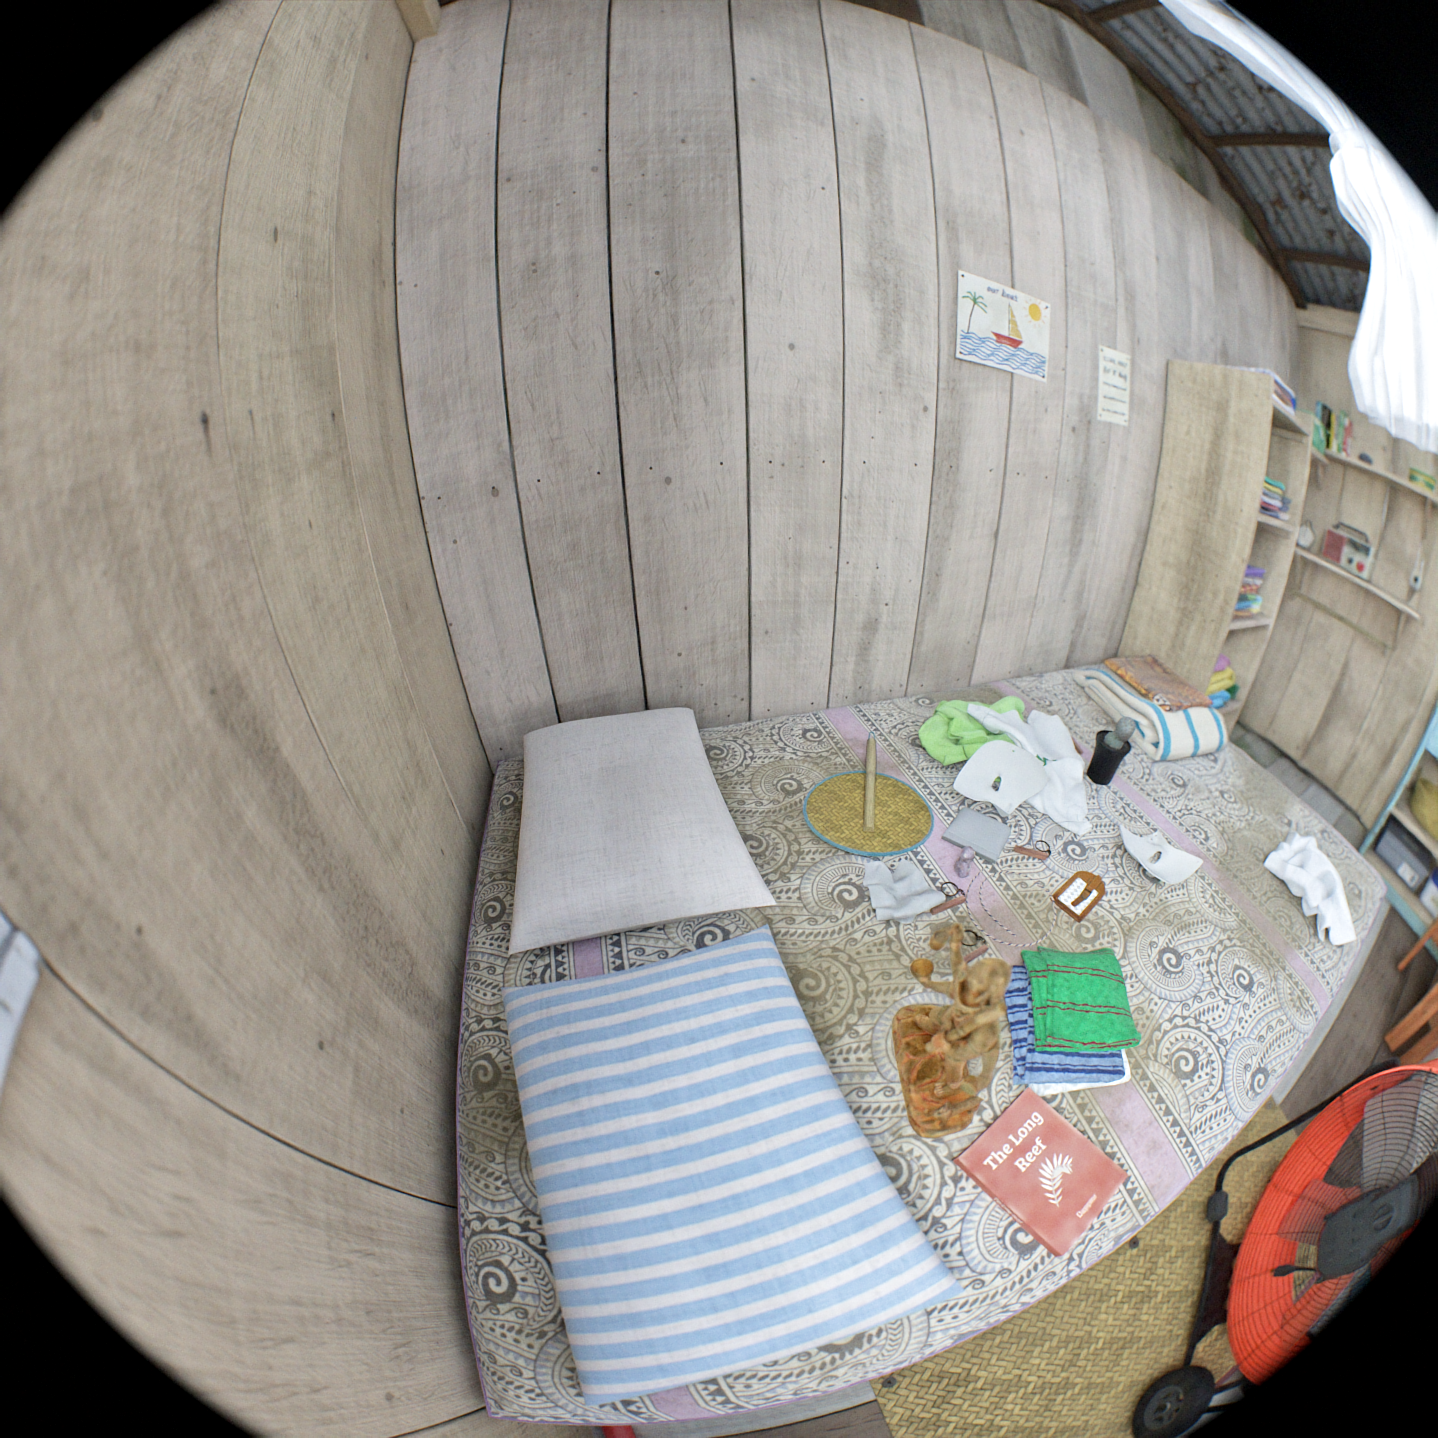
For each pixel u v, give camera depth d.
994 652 1.370
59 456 0.106
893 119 0.576
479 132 0.477
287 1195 0.181
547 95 0.458
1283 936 0.503
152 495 0.211
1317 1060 0.519
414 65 0.313
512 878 0.806
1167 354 0.965
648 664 1.145
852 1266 0.260
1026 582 1.271
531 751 0.971
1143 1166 0.310
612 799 0.803
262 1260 0.108
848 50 0.452
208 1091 0.170
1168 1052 0.431
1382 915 0.739
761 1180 0.339
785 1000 0.535
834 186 0.671
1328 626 1.318
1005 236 0.759
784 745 1.120
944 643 1.314
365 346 0.560
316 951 0.378
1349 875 0.533
